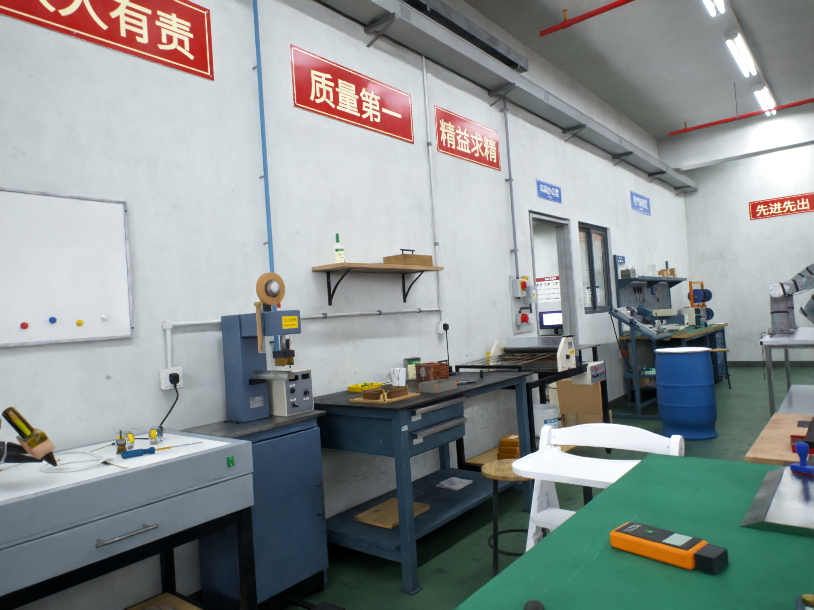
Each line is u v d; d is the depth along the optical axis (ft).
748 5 15.967
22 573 4.619
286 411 8.325
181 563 7.816
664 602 2.404
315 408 9.338
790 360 29.372
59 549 4.837
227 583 7.467
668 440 6.099
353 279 10.838
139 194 7.702
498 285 15.149
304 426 8.316
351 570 9.035
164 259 7.917
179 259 8.092
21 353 6.504
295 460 8.071
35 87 6.800
